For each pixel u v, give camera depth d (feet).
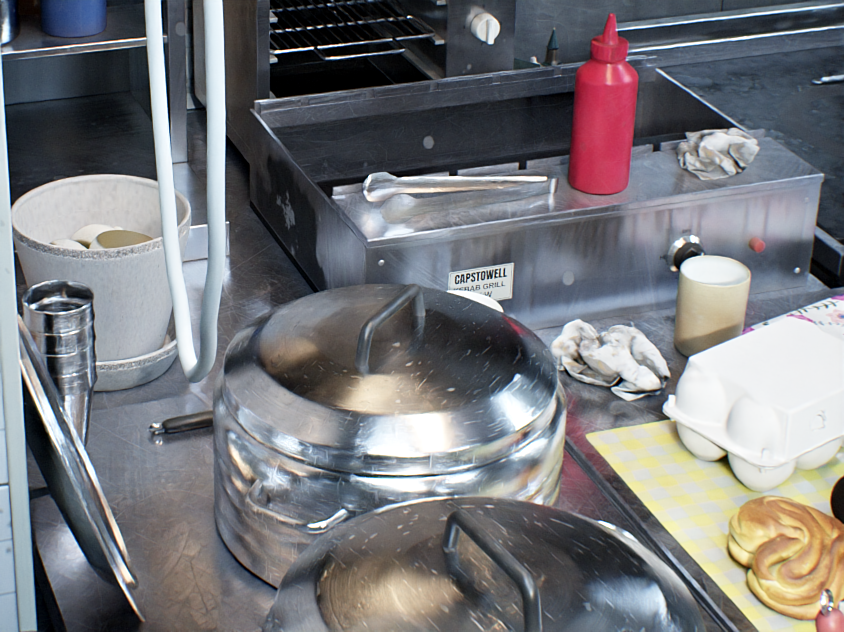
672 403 6.450
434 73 9.000
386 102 8.492
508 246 7.334
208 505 6.212
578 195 7.478
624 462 6.463
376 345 5.851
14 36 8.289
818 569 5.682
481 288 7.371
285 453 5.578
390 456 5.455
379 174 7.357
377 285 6.279
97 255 6.744
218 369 7.235
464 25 8.819
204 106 9.537
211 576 5.854
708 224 7.617
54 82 9.315
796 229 7.780
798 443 6.172
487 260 7.328
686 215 7.561
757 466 6.134
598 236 7.459
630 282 7.606
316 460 5.525
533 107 8.872
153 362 7.034
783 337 6.563
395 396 5.596
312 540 5.606
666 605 4.542
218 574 5.864
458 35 8.830
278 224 8.191
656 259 7.602
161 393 7.066
